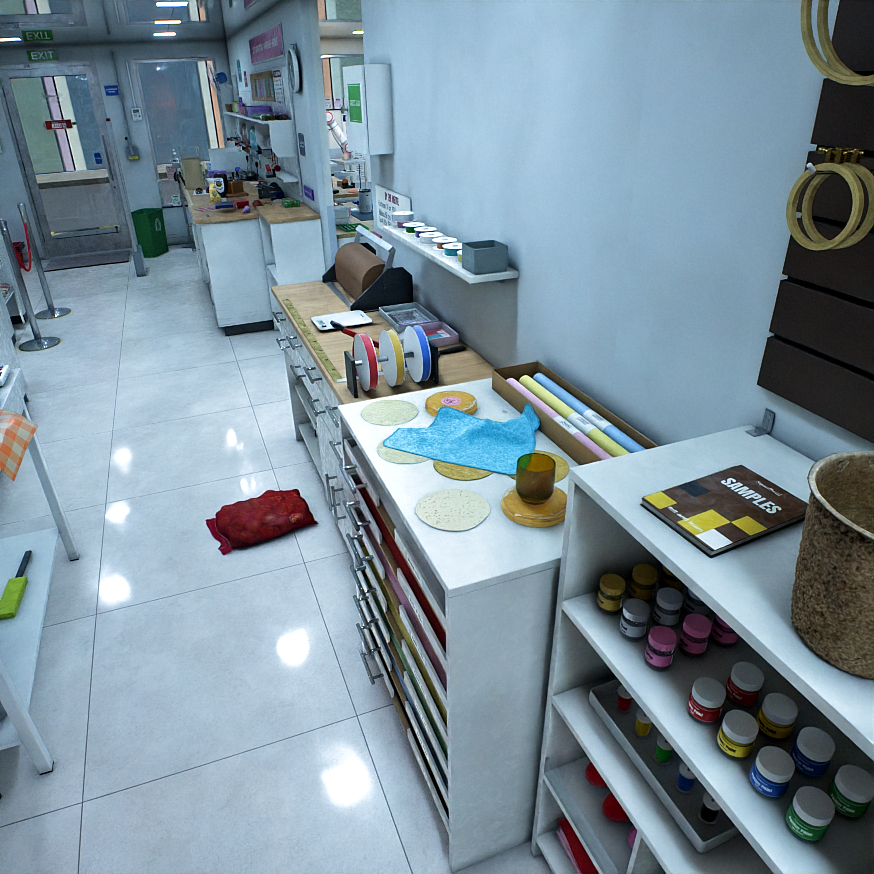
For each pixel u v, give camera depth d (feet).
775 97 3.338
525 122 5.694
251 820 5.657
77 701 6.794
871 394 3.116
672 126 4.072
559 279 5.697
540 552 4.003
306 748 6.290
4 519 9.745
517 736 4.661
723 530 2.947
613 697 4.307
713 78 3.689
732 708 3.220
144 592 8.286
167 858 5.363
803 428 3.604
